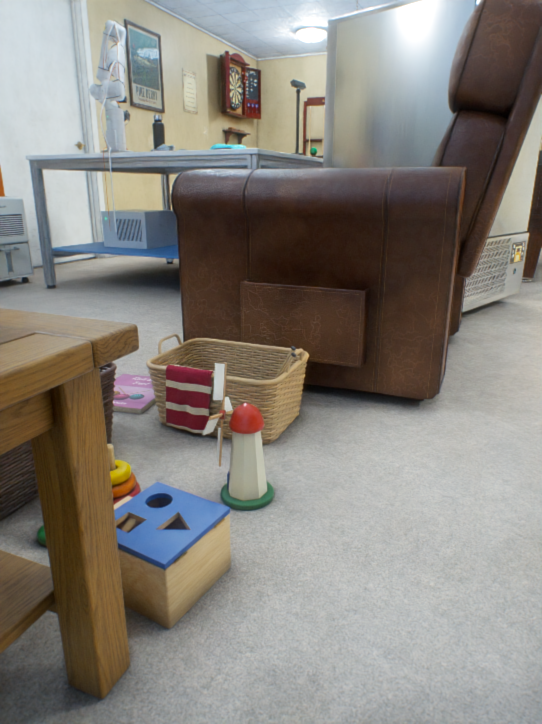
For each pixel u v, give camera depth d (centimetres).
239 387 119.9
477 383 164.7
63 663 67.0
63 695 62.7
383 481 109.1
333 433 130.5
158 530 75.4
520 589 79.7
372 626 72.8
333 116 247.1
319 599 77.6
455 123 136.9
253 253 149.3
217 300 158.5
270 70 678.1
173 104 525.9
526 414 142.0
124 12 445.5
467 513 98.4
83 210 441.0
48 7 383.7
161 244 325.2
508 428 133.6
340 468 114.1
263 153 243.1
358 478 110.2
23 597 59.2
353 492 105.1
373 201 129.9
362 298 135.6
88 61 413.1
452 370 176.5
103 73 288.2
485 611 75.5
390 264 135.3
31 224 393.5
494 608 76.0
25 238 328.1
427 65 211.9
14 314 58.0
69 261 437.8
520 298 294.9
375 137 234.7
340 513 98.2
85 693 63.0
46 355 43.9
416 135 221.5
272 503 101.3
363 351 141.5
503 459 118.2
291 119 685.5
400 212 128.8
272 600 77.4
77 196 432.8
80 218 439.0
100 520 57.3
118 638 63.3
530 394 156.0
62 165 287.6
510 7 125.1
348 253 138.7
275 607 76.1
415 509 99.6
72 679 63.1
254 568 83.9
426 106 215.8
